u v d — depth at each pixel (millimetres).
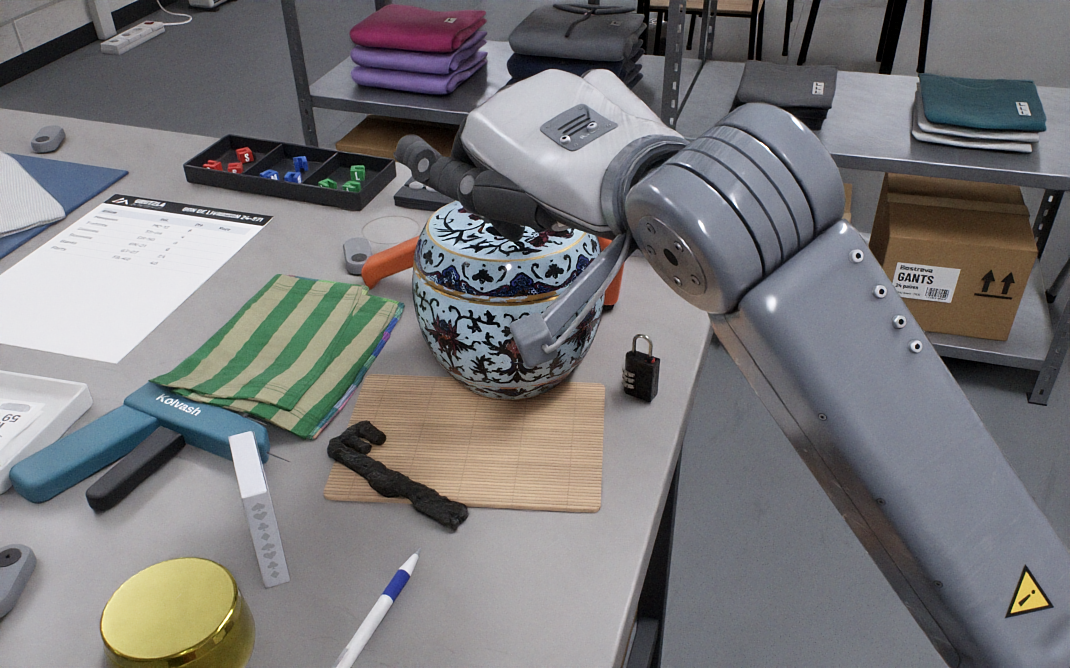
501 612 672
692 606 1783
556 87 616
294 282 1002
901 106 2241
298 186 1159
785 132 454
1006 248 2112
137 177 1227
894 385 470
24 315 976
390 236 1102
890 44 3427
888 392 470
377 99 2320
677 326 950
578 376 887
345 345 917
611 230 545
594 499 753
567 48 2150
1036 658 495
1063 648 495
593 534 729
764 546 1899
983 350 2212
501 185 598
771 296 455
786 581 1829
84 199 1169
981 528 485
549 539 726
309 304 970
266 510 652
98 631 666
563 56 2166
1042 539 495
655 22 3999
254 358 896
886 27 3948
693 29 4149
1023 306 2353
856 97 2290
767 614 1768
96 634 664
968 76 3882
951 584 485
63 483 768
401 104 2294
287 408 821
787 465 2084
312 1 4801
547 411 840
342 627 664
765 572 1847
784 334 456
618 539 725
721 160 451
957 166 1992
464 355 800
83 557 719
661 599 1492
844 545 1900
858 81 2370
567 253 775
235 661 608
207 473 789
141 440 809
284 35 4395
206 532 737
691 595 1804
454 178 641
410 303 989
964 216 2227
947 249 2146
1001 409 2229
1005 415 2212
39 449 803
